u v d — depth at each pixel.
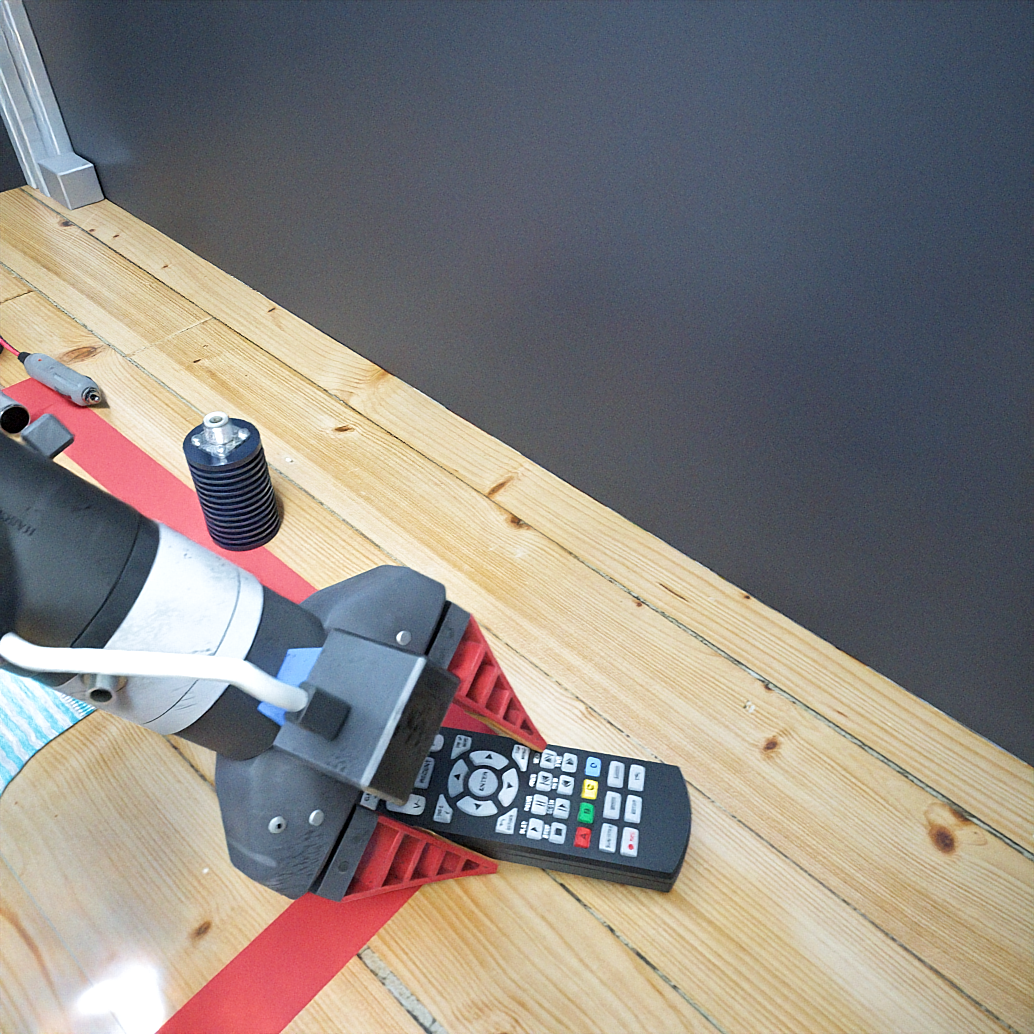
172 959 0.385
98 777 0.444
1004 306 0.355
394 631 0.352
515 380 0.591
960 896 0.415
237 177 0.700
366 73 0.538
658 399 0.510
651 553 0.565
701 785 0.450
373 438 0.638
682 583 0.548
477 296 0.574
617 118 0.433
